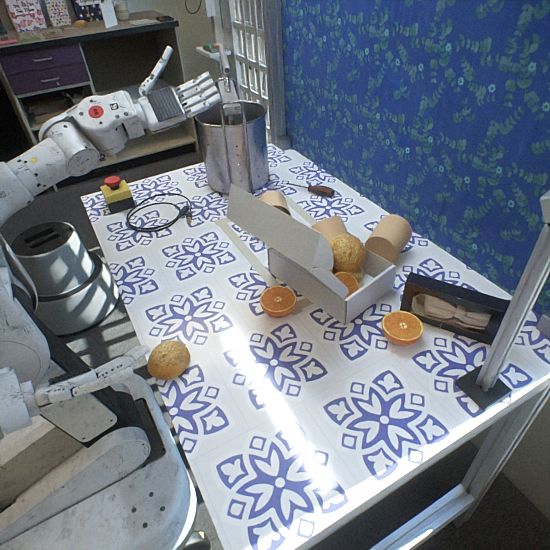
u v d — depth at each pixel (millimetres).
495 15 659
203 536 1130
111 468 975
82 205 2783
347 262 794
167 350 716
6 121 2939
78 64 2575
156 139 3280
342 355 735
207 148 1111
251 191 1168
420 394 668
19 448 1016
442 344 742
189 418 657
